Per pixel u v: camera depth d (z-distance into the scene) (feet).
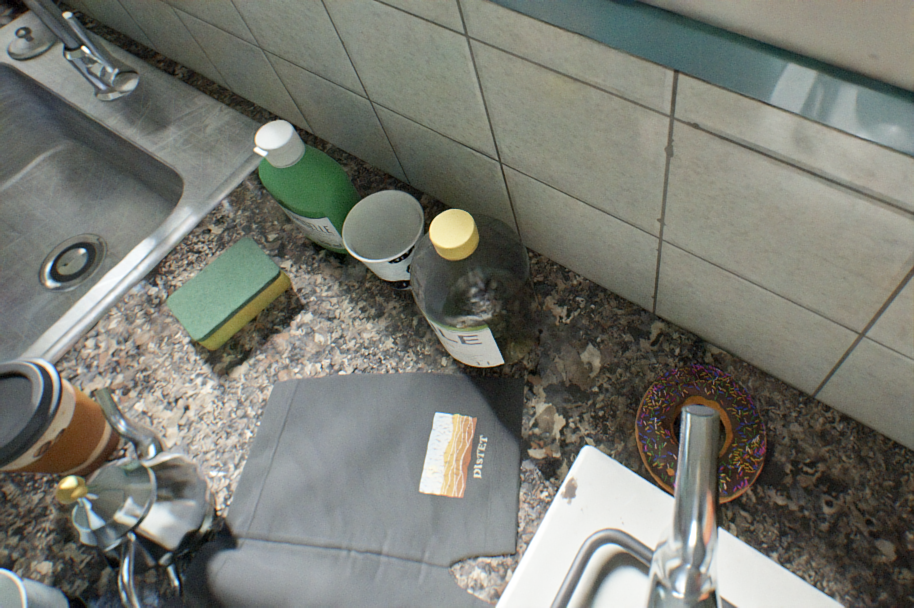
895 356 1.447
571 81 1.351
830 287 1.387
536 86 1.438
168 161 2.563
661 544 1.089
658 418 1.745
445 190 2.239
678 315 1.935
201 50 2.587
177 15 2.431
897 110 0.953
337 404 1.934
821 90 1.003
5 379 1.688
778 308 1.576
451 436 1.855
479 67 1.512
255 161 2.520
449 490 1.771
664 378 1.809
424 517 1.736
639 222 1.641
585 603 1.420
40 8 2.446
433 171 2.168
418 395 1.931
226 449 1.891
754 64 1.039
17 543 1.787
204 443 1.907
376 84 1.902
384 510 1.754
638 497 1.535
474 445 1.835
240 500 1.798
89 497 1.469
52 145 3.396
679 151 1.324
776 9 0.968
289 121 2.642
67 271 2.940
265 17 1.987
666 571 1.092
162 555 1.599
